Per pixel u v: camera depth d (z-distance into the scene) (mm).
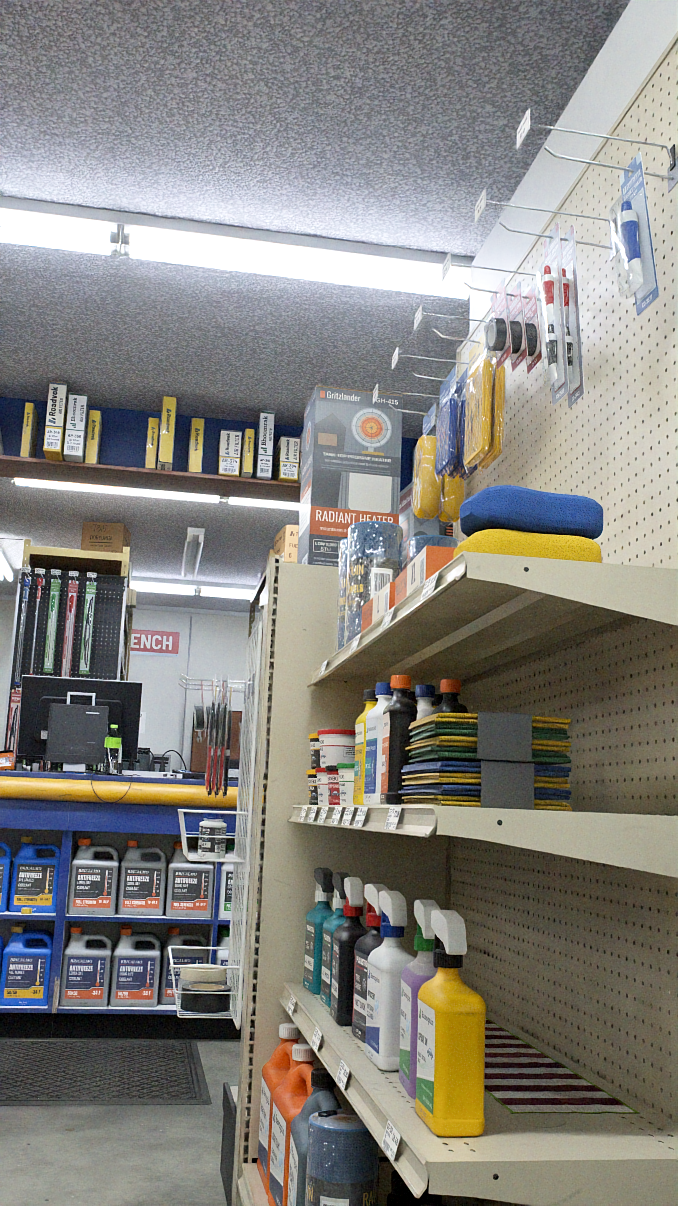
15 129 3053
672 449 1510
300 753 2451
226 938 4298
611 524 1698
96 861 4234
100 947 4395
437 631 1853
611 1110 1395
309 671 2489
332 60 2719
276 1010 2340
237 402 5031
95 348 4500
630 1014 1511
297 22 2593
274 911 2377
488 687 2260
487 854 2187
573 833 1255
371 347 4379
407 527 2850
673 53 1600
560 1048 1746
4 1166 2665
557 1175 1181
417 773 1448
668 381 1537
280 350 4443
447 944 1322
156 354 4534
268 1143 2091
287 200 3351
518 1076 1559
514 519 1398
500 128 2959
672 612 1328
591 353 1832
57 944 4117
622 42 1858
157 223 3463
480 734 1341
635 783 1548
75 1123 3047
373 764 1709
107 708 4508
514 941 1994
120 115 2971
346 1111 1713
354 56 2702
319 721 2472
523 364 2187
